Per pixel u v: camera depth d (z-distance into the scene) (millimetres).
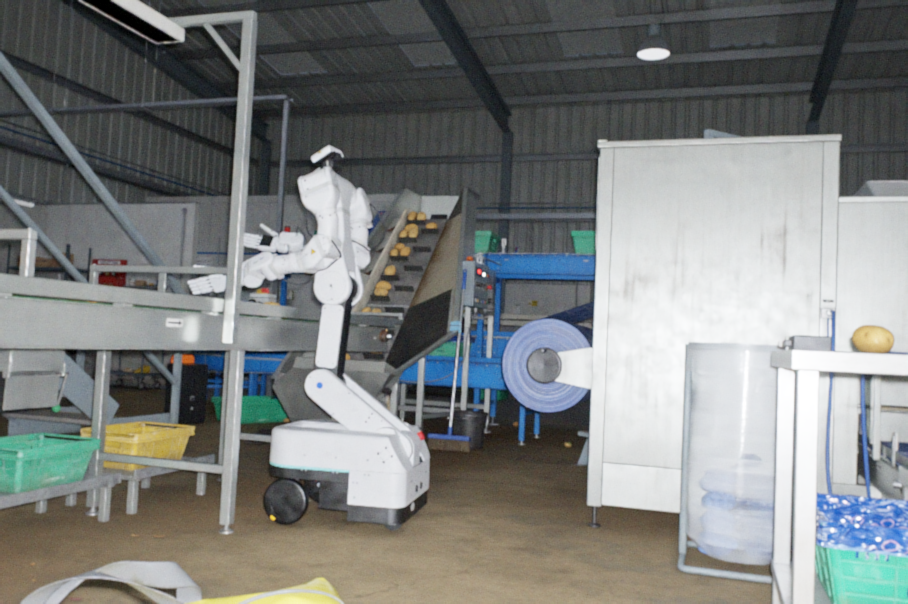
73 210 10956
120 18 2923
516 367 3667
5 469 2828
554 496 4121
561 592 2508
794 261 3274
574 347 3592
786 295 3274
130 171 14174
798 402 1663
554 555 2951
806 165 3284
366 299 5718
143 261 10541
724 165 3383
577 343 3589
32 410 5281
